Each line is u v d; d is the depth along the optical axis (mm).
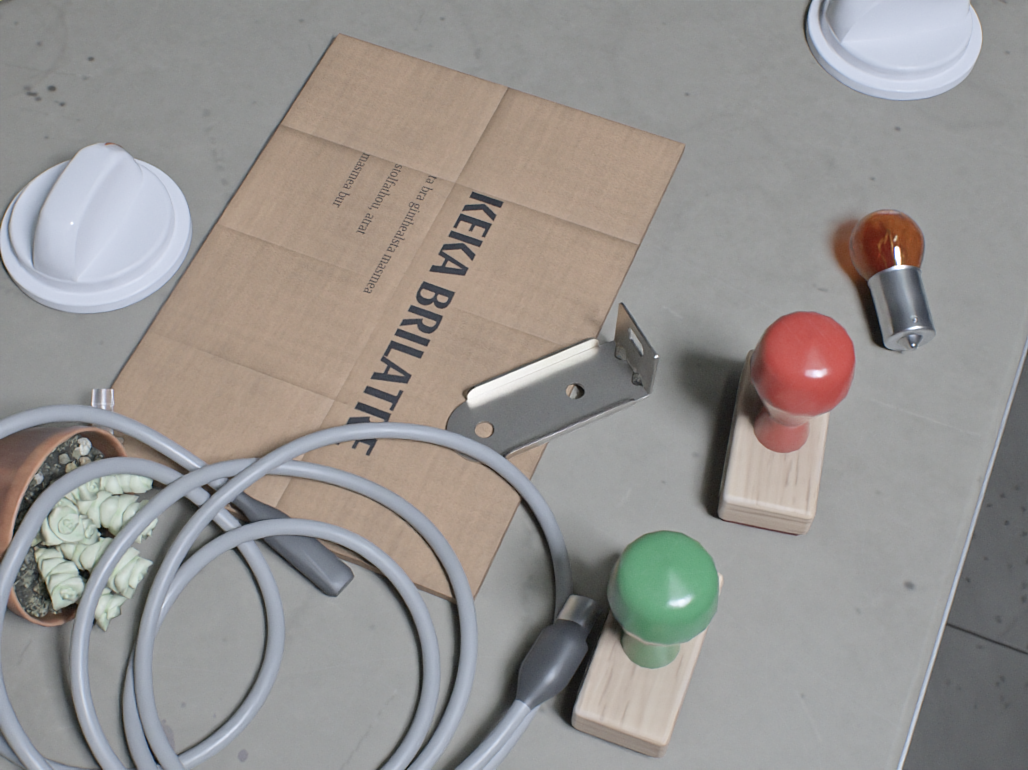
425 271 487
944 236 500
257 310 479
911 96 527
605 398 463
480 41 542
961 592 1429
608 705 402
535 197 502
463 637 422
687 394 470
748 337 480
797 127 523
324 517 444
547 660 409
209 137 520
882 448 461
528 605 435
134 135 520
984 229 502
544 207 500
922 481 455
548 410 460
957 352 478
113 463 412
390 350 472
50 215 468
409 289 484
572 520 449
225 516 434
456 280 485
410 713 419
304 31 544
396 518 444
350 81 526
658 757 407
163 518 449
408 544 440
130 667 420
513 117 519
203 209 505
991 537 1457
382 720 418
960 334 481
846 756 414
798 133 521
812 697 422
